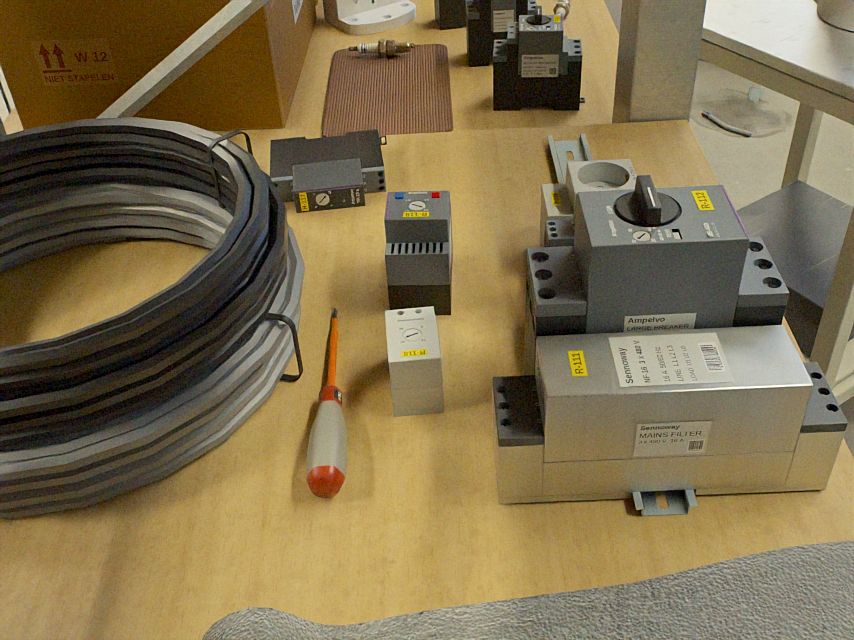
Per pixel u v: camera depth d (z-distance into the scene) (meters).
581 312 0.520
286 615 0.461
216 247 0.577
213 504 0.556
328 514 0.546
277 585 0.510
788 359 0.501
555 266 0.543
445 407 0.609
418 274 0.659
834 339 1.289
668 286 0.509
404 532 0.533
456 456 0.576
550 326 0.526
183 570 0.520
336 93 1.101
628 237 0.496
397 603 0.497
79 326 0.694
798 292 1.410
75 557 0.531
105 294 0.723
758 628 0.464
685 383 0.490
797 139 1.674
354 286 0.715
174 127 0.703
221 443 0.594
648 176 0.519
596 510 0.539
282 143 0.851
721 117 2.506
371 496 0.555
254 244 0.598
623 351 0.512
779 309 0.521
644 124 0.891
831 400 0.518
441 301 0.674
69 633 0.493
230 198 0.687
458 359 0.645
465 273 0.721
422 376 0.584
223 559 0.525
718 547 0.515
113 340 0.519
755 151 2.361
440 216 0.648
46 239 0.758
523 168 0.839
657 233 0.497
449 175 0.836
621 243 0.492
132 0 0.956
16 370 0.507
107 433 0.533
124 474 0.553
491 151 0.865
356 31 1.239
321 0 1.346
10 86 1.020
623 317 0.523
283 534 0.536
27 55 0.997
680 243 0.491
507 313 0.681
